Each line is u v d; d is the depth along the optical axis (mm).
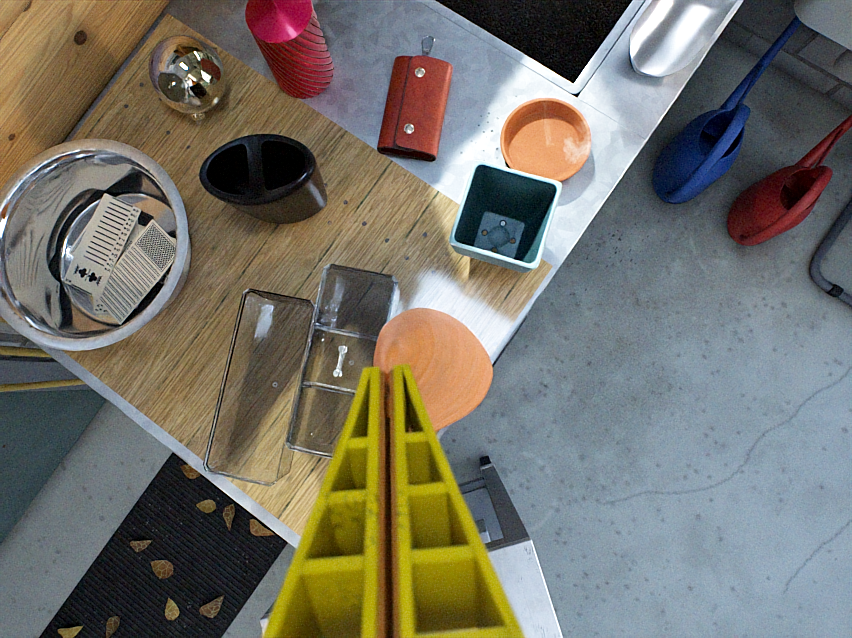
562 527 1374
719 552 1342
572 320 1430
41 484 1458
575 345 1423
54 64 579
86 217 631
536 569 707
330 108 627
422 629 101
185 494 1447
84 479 1473
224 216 620
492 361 582
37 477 1420
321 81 612
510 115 592
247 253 613
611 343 1417
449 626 100
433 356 203
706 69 1481
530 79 614
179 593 1419
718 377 1389
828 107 1447
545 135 600
